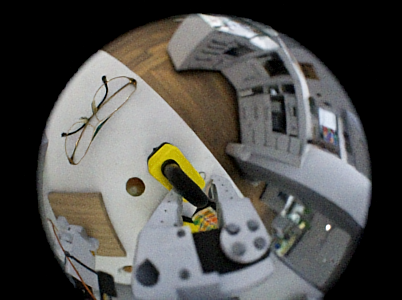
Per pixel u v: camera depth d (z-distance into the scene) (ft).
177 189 0.233
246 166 4.686
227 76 2.824
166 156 0.298
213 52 1.292
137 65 1.417
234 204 0.182
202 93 3.055
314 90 2.059
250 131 3.880
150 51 1.212
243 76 2.433
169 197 0.268
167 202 0.249
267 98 2.477
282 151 2.946
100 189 0.349
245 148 4.235
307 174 2.239
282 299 0.728
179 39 0.799
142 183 0.454
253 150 4.152
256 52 1.029
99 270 0.410
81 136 0.206
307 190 2.198
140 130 0.370
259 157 3.876
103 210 0.351
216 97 3.357
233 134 4.472
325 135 1.494
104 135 0.285
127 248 0.538
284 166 2.961
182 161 0.330
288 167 2.838
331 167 1.579
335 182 1.340
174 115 0.415
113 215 0.425
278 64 1.418
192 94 2.925
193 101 3.069
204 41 0.755
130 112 0.311
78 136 0.193
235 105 3.887
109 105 0.238
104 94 0.192
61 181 0.165
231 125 4.228
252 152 4.244
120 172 0.388
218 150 4.424
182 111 3.071
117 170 0.377
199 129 3.647
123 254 0.476
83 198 0.261
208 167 0.622
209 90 3.101
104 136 0.287
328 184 1.547
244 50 1.180
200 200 0.246
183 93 2.774
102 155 0.311
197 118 3.428
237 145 4.017
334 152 4.761
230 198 0.242
